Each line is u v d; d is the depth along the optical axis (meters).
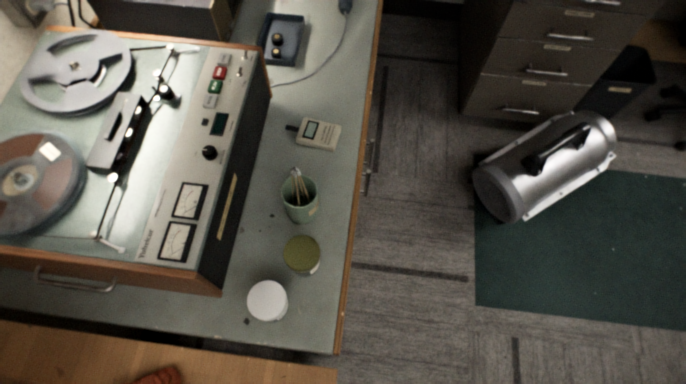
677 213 1.681
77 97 0.638
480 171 1.449
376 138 1.825
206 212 0.575
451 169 1.761
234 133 0.635
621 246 1.616
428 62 2.021
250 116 0.702
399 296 1.525
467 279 1.555
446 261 1.585
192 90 0.670
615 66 1.783
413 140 1.823
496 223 1.645
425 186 1.725
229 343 1.446
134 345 0.639
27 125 0.637
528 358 1.436
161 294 0.674
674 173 1.767
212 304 0.668
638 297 1.530
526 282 1.550
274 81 0.870
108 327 1.160
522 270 1.570
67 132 0.632
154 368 0.625
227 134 0.631
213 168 0.605
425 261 1.584
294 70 0.884
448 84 1.963
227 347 1.440
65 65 0.666
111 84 0.649
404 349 1.445
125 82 0.665
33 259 0.556
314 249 0.642
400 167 1.763
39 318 0.892
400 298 1.522
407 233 1.633
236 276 0.689
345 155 0.793
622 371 1.420
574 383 1.402
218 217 0.602
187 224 0.562
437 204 1.689
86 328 1.061
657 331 1.480
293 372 0.626
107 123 0.611
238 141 0.653
